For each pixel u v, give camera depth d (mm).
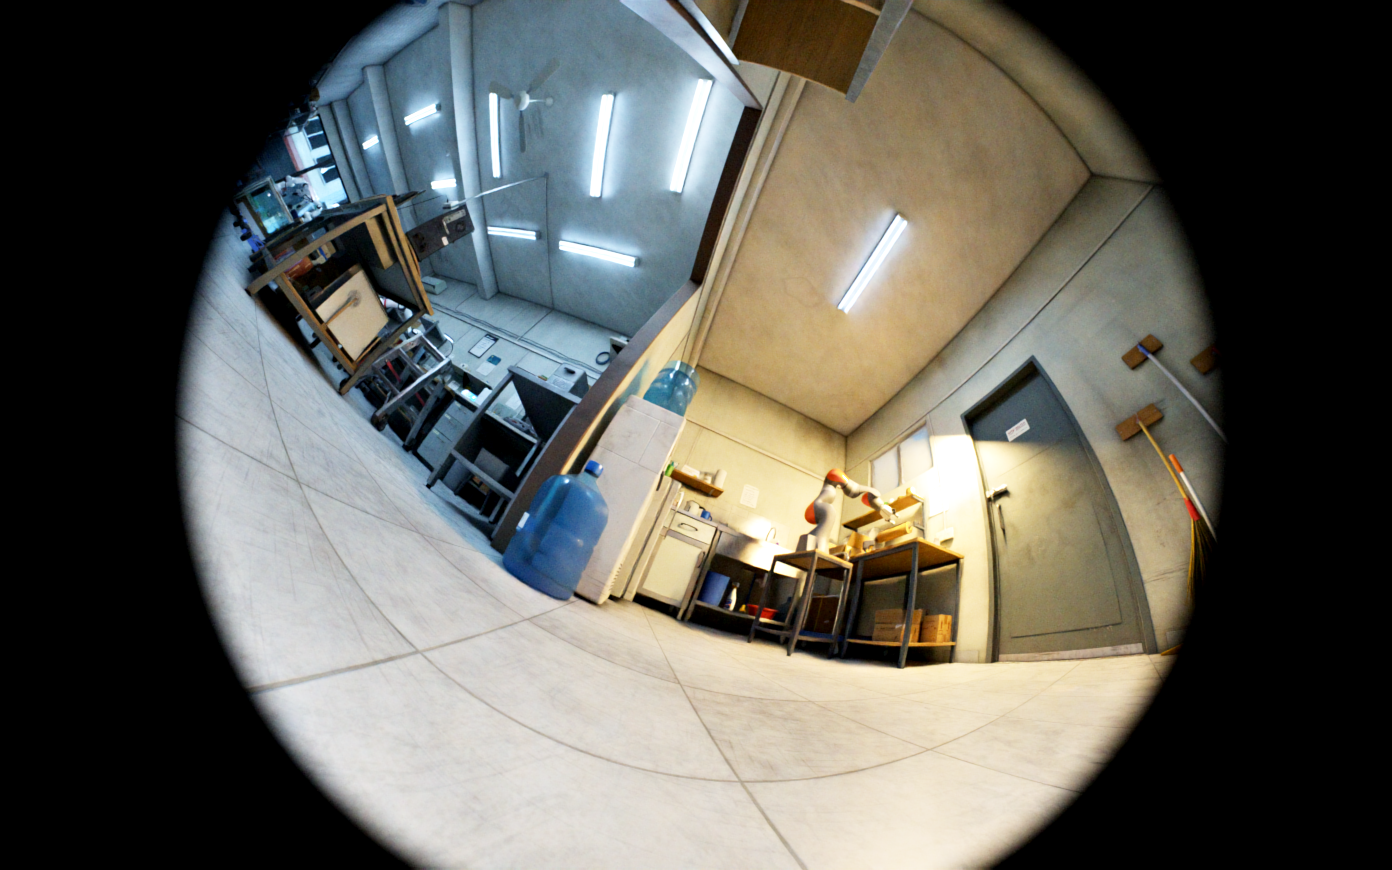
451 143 1226
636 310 3391
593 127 1463
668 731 174
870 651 1536
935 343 2212
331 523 109
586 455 1289
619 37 648
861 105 848
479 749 52
